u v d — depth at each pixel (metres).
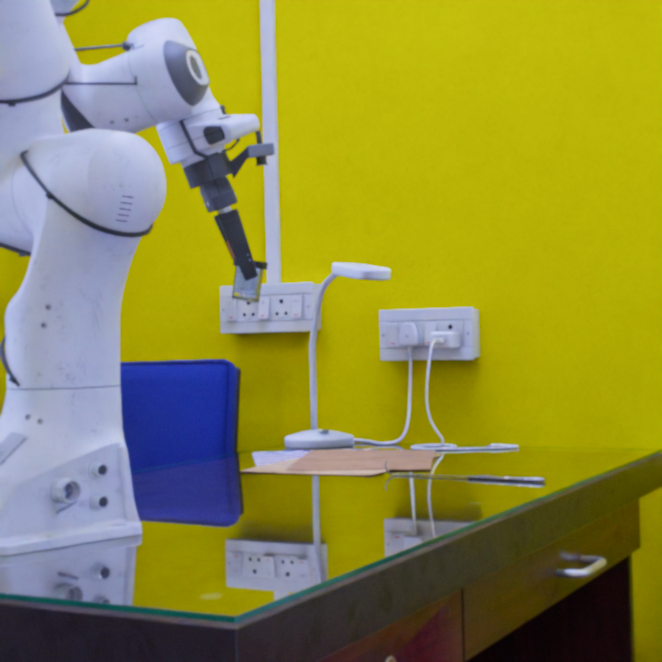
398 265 2.210
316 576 0.959
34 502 1.131
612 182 2.029
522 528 1.328
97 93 1.526
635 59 2.009
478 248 2.139
